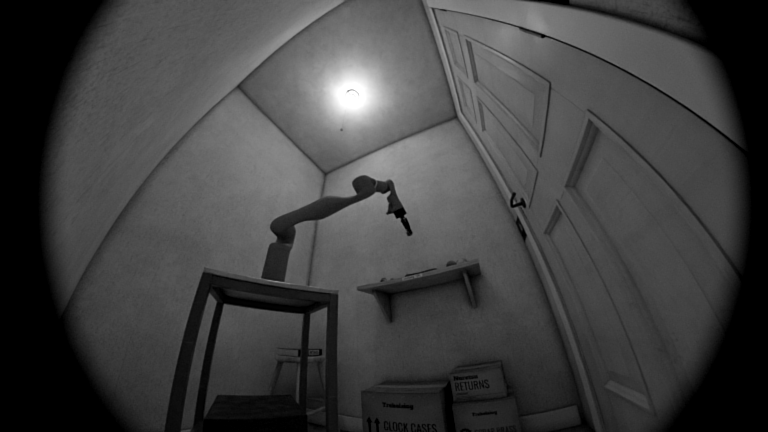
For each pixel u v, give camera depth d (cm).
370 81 148.8
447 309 100.3
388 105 167.8
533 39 34.1
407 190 158.8
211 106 98.8
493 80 67.4
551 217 59.3
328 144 194.6
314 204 83.8
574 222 45.9
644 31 12.0
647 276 23.1
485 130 110.5
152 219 65.4
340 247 157.0
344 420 84.0
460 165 149.3
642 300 24.9
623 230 28.1
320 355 101.7
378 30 118.2
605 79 21.8
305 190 185.3
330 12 104.9
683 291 15.9
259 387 82.1
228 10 16.8
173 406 22.7
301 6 43.3
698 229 13.0
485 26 51.3
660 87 13.2
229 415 32.2
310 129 178.0
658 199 19.6
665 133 15.4
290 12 41.7
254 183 131.7
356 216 167.9
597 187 33.3
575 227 45.9
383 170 185.0
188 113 52.0
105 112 10.7
